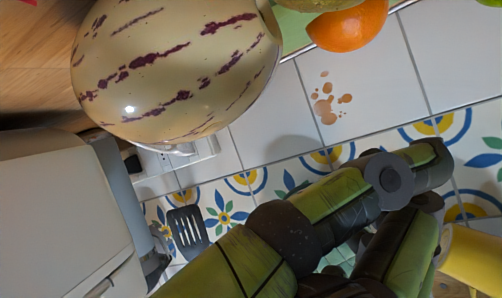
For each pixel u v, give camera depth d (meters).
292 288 0.076
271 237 0.080
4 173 0.221
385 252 0.090
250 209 0.580
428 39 0.418
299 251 0.080
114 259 0.287
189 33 0.104
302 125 0.511
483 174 0.420
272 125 0.532
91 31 0.114
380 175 0.091
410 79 0.436
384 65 0.446
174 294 0.073
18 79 0.195
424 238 0.094
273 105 0.524
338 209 0.086
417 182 0.095
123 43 0.107
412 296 0.082
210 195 0.612
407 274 0.084
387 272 0.084
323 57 0.477
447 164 0.098
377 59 0.448
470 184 0.428
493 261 0.357
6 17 0.130
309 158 0.515
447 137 0.429
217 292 0.070
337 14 0.267
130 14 0.107
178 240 0.577
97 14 0.114
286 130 0.523
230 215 0.601
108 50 0.110
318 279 0.081
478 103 0.407
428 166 0.096
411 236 0.094
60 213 0.251
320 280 0.080
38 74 0.199
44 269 0.222
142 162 0.629
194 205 0.550
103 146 0.466
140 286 0.312
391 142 0.460
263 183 0.559
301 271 0.080
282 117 0.522
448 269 0.377
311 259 0.080
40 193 0.241
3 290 0.197
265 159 0.550
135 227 0.473
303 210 0.085
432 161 0.097
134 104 0.115
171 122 0.119
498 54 0.392
